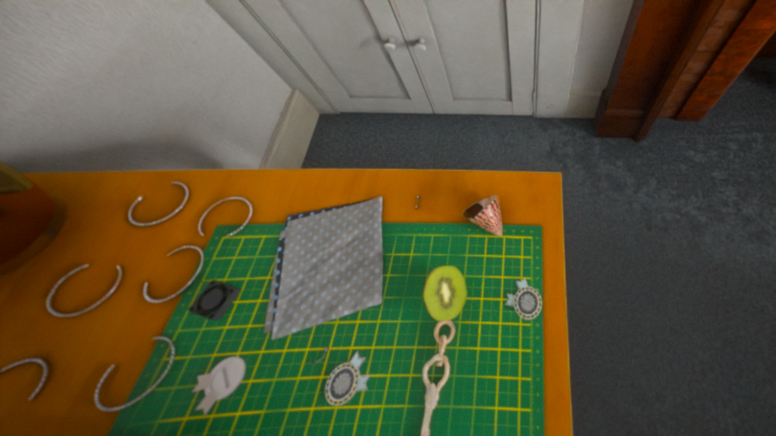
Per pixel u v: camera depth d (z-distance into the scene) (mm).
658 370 1146
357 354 536
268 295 576
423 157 1466
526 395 511
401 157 1468
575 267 1268
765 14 1046
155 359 551
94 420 531
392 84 1399
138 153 940
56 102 810
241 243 611
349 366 529
